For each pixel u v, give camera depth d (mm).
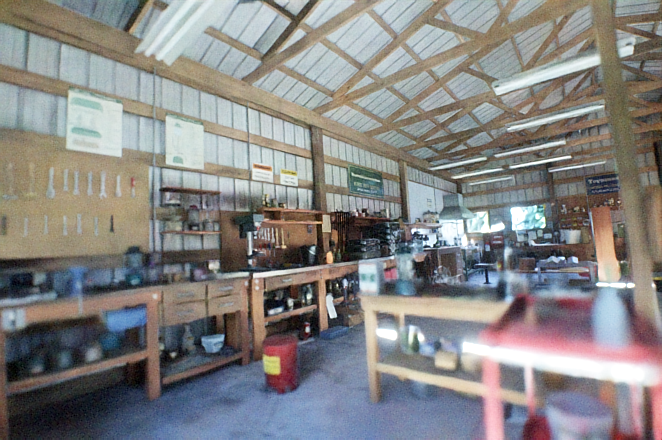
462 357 1995
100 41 2748
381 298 2161
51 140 2554
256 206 4222
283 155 4701
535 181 9572
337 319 4261
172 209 3308
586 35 5266
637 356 747
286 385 2442
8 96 2382
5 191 2287
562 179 9080
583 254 8326
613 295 841
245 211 4005
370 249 5136
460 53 3653
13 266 2299
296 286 4476
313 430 1919
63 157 2594
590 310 1383
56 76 2655
